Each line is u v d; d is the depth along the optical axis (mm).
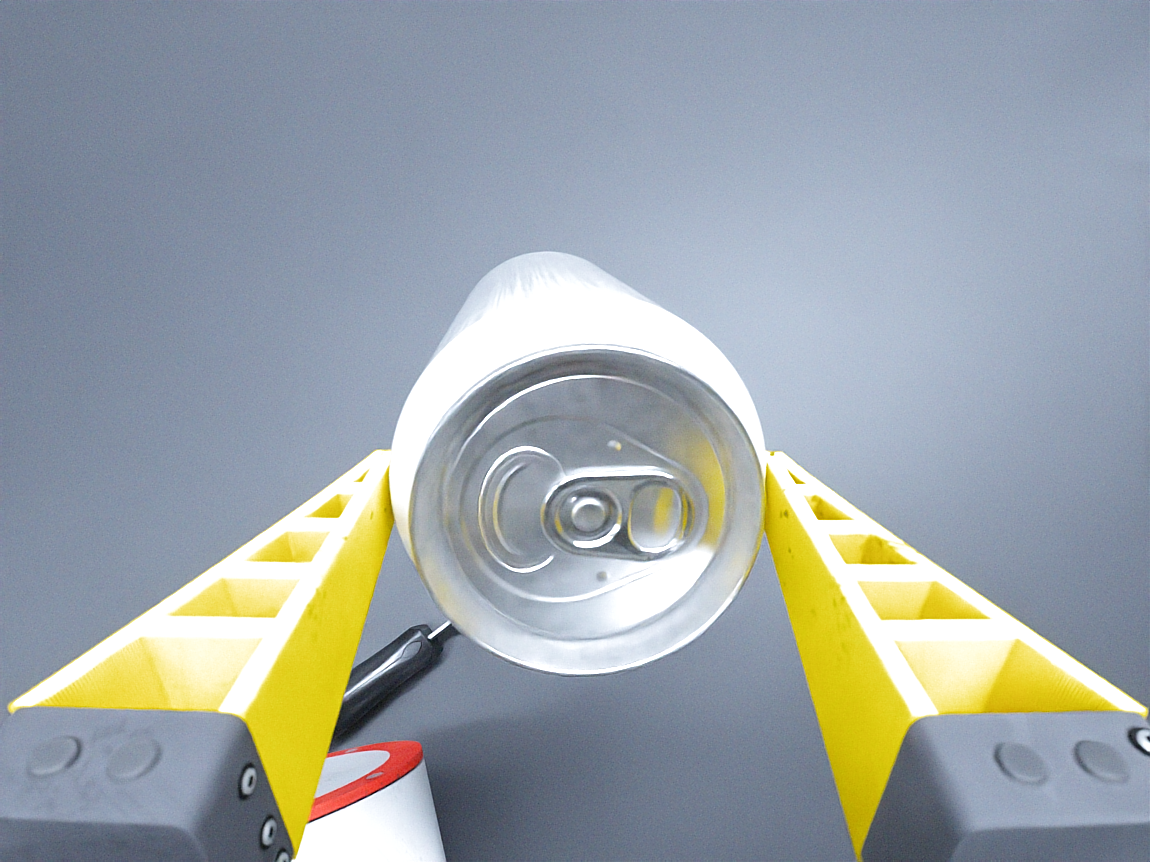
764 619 388
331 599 97
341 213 444
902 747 73
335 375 422
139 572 400
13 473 413
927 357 417
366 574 113
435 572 111
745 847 364
